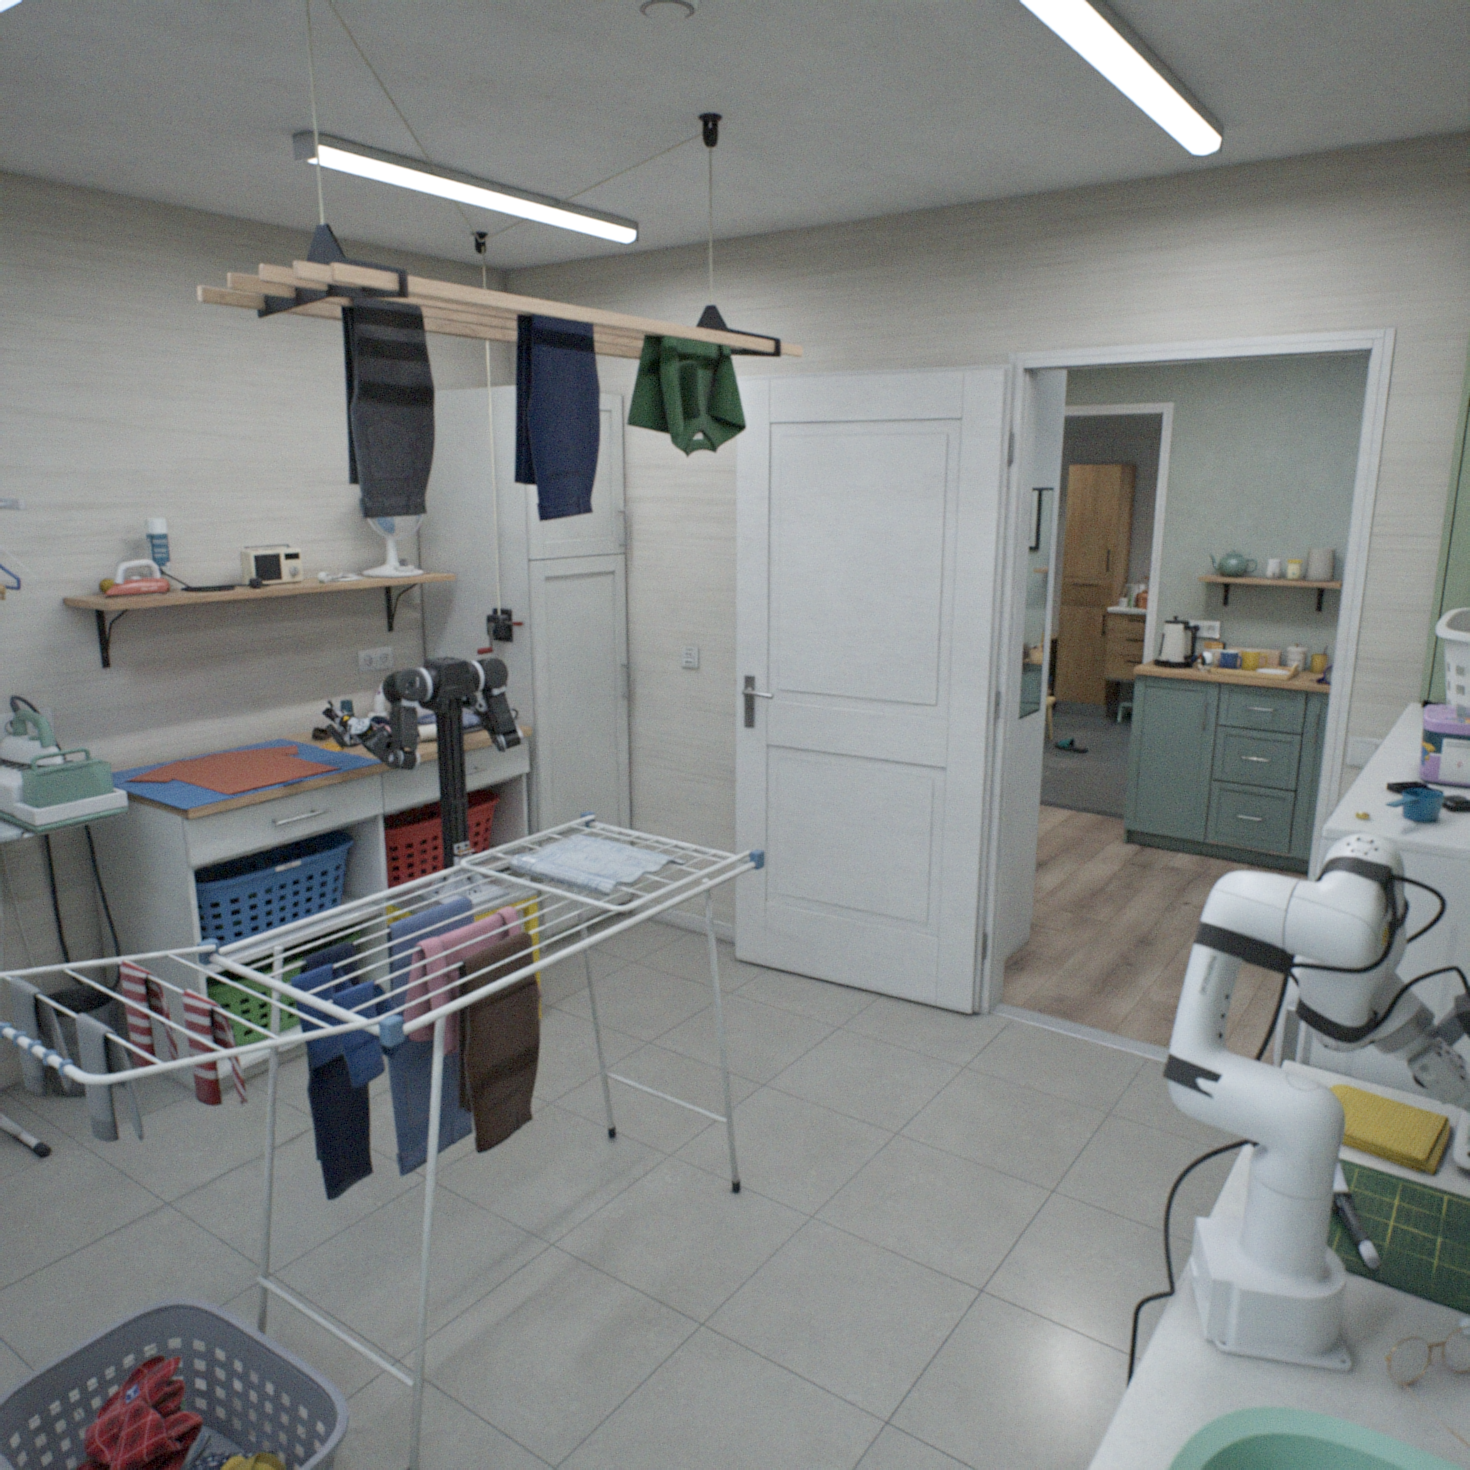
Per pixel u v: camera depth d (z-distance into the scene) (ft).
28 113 8.521
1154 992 13.276
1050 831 19.352
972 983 12.575
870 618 12.349
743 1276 8.527
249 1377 6.910
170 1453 6.311
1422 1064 4.299
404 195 10.959
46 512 10.771
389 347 6.760
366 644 13.909
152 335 11.357
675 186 10.594
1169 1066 4.028
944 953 12.672
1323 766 10.247
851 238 12.009
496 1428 7.162
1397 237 9.238
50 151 9.512
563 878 8.216
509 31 6.934
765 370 12.906
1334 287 9.554
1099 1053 11.860
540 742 13.717
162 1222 9.127
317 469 13.053
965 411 11.408
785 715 13.092
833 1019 12.591
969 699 11.964
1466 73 7.604
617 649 14.648
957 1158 10.017
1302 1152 3.733
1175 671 17.658
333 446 13.184
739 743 13.471
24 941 11.073
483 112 8.469
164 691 11.926
